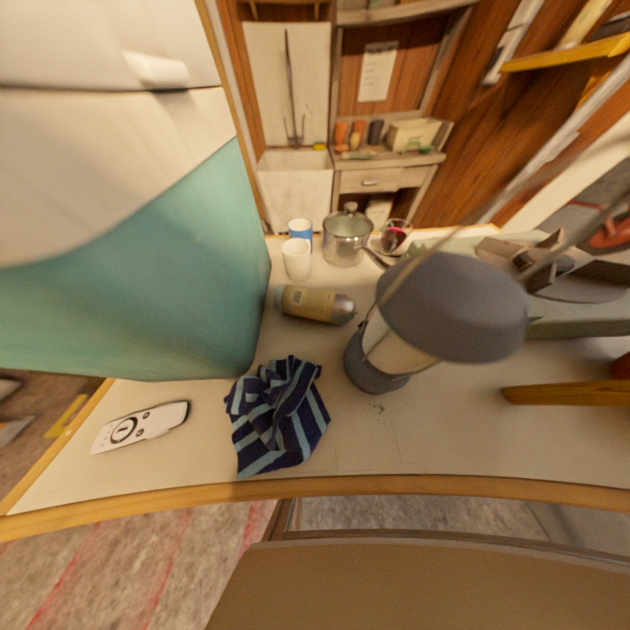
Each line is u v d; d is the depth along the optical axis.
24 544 0.766
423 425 0.230
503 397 0.251
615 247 1.603
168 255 0.122
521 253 0.302
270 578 0.189
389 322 0.113
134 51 0.115
